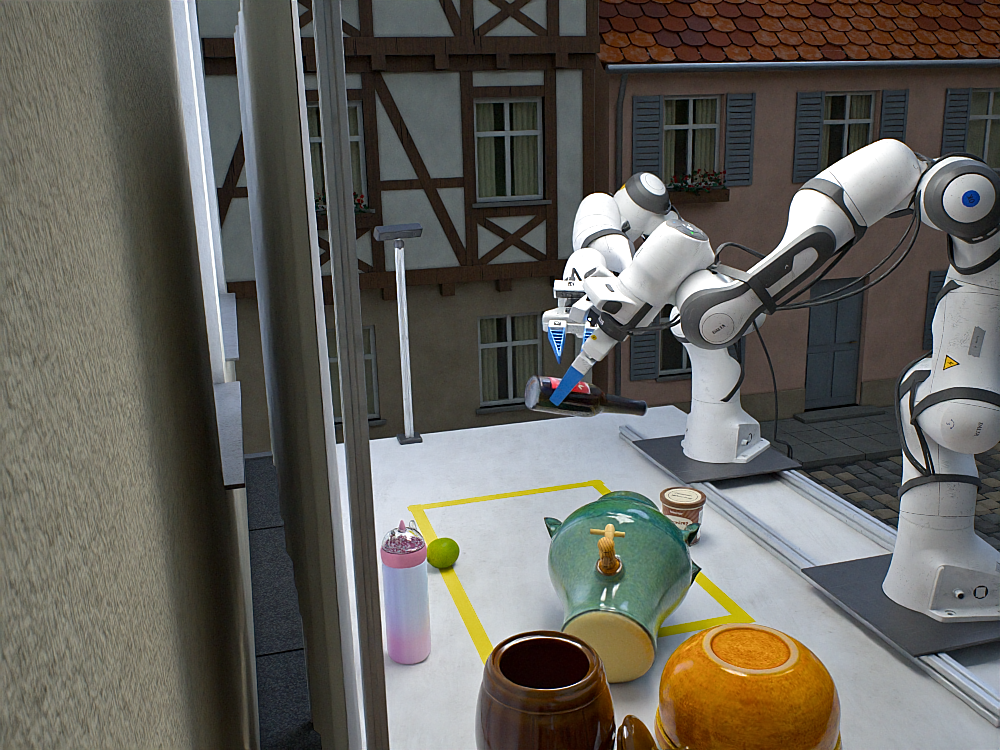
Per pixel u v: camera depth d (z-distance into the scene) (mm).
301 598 1556
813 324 14570
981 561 1494
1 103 310
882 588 1596
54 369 353
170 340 898
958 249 1417
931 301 14899
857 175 1395
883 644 1495
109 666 406
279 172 968
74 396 387
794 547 1768
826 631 1537
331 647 940
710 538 1885
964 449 1388
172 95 1362
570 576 1448
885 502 11677
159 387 746
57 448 344
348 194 755
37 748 276
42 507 312
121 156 641
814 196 1419
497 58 11274
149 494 611
